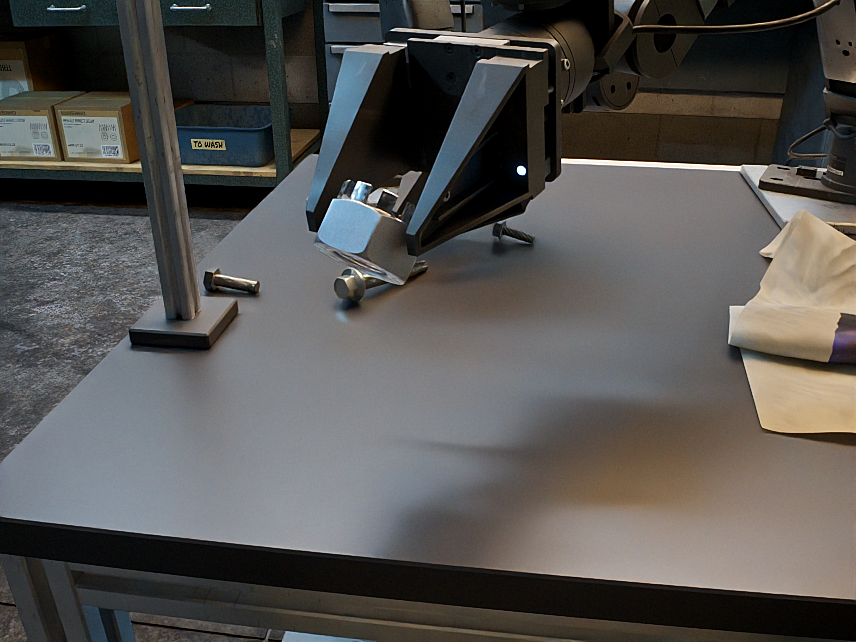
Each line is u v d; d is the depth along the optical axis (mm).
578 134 3356
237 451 451
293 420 479
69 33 3461
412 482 426
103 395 503
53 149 3031
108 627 480
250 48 3384
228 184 2952
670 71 520
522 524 397
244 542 385
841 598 350
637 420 478
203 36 3388
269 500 413
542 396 502
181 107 3335
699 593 358
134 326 562
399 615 411
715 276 669
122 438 462
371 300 627
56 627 460
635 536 388
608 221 788
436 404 494
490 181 391
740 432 466
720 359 543
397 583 380
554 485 424
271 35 2678
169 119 518
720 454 447
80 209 3155
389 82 406
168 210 534
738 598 356
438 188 355
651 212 812
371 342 566
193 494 417
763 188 844
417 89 421
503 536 389
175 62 3457
